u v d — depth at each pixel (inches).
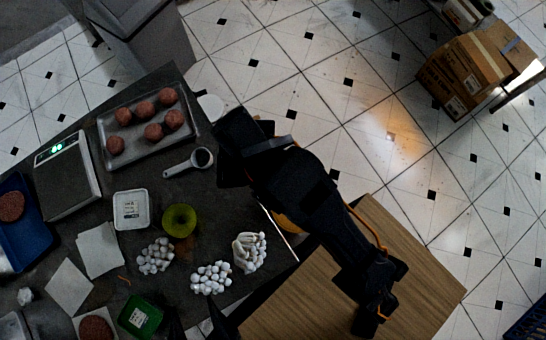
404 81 76.55
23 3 81.97
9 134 69.25
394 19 82.47
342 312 30.87
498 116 75.36
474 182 69.81
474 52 57.30
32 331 27.26
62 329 27.51
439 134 72.87
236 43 77.82
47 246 29.78
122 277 29.41
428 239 65.79
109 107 34.75
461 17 67.94
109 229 30.56
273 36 78.76
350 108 73.71
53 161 30.27
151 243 30.73
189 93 35.45
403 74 77.14
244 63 76.17
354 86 75.42
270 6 81.78
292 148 15.56
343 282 18.69
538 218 67.70
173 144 33.05
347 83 75.57
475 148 72.31
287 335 30.06
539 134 74.60
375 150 71.06
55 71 74.86
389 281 31.49
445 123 73.80
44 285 28.67
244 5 81.67
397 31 81.20
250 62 76.29
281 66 76.23
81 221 30.92
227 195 32.41
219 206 32.07
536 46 83.98
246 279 30.17
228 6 81.46
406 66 77.91
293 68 76.18
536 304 60.90
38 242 29.83
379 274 16.08
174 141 33.68
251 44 77.84
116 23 46.57
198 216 31.71
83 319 27.60
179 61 68.78
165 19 55.06
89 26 63.87
